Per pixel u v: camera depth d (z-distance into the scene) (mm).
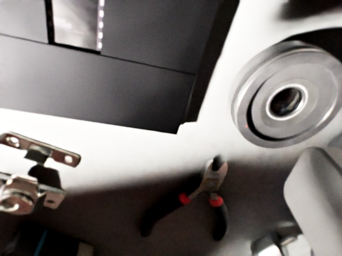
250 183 200
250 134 134
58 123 148
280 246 238
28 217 206
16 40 105
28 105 125
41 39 105
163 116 136
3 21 100
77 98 125
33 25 101
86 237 233
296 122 135
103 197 196
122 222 222
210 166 174
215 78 137
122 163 174
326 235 55
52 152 160
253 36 123
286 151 179
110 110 131
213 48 126
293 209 67
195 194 191
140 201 204
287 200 70
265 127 136
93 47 111
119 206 206
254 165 186
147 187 193
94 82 120
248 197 213
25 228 203
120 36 107
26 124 146
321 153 57
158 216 203
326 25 123
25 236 199
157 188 195
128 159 172
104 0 98
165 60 116
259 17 118
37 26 102
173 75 121
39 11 98
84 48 111
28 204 170
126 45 110
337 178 52
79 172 176
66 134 153
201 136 163
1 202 165
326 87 122
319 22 122
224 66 133
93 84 121
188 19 105
